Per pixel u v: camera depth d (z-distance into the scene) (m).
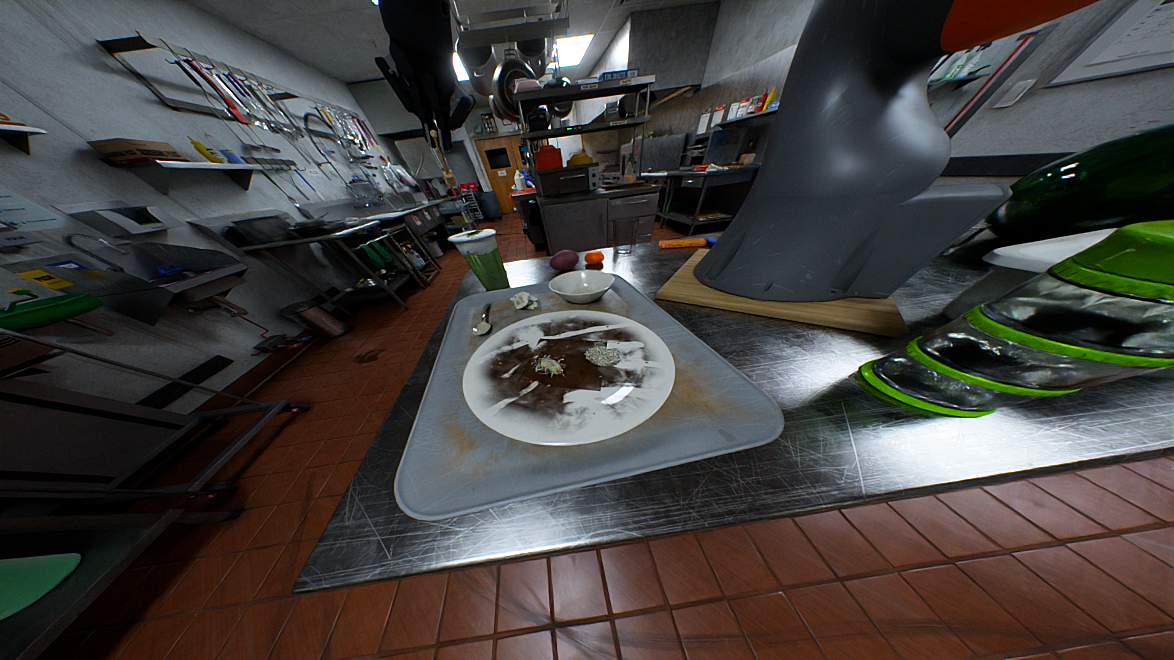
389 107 3.553
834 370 0.245
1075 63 1.109
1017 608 0.549
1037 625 0.528
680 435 0.203
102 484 0.934
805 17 1.994
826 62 0.219
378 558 0.161
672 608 0.608
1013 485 0.727
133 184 1.292
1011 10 0.156
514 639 0.596
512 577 0.688
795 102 0.247
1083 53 1.089
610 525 0.162
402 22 0.249
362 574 0.156
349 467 1.029
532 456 0.205
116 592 0.766
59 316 0.864
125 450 0.997
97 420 0.956
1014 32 0.171
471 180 6.554
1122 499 0.676
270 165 1.947
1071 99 1.139
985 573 0.595
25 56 1.084
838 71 0.219
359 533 0.175
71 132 1.149
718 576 0.644
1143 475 0.712
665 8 2.634
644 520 0.162
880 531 0.679
